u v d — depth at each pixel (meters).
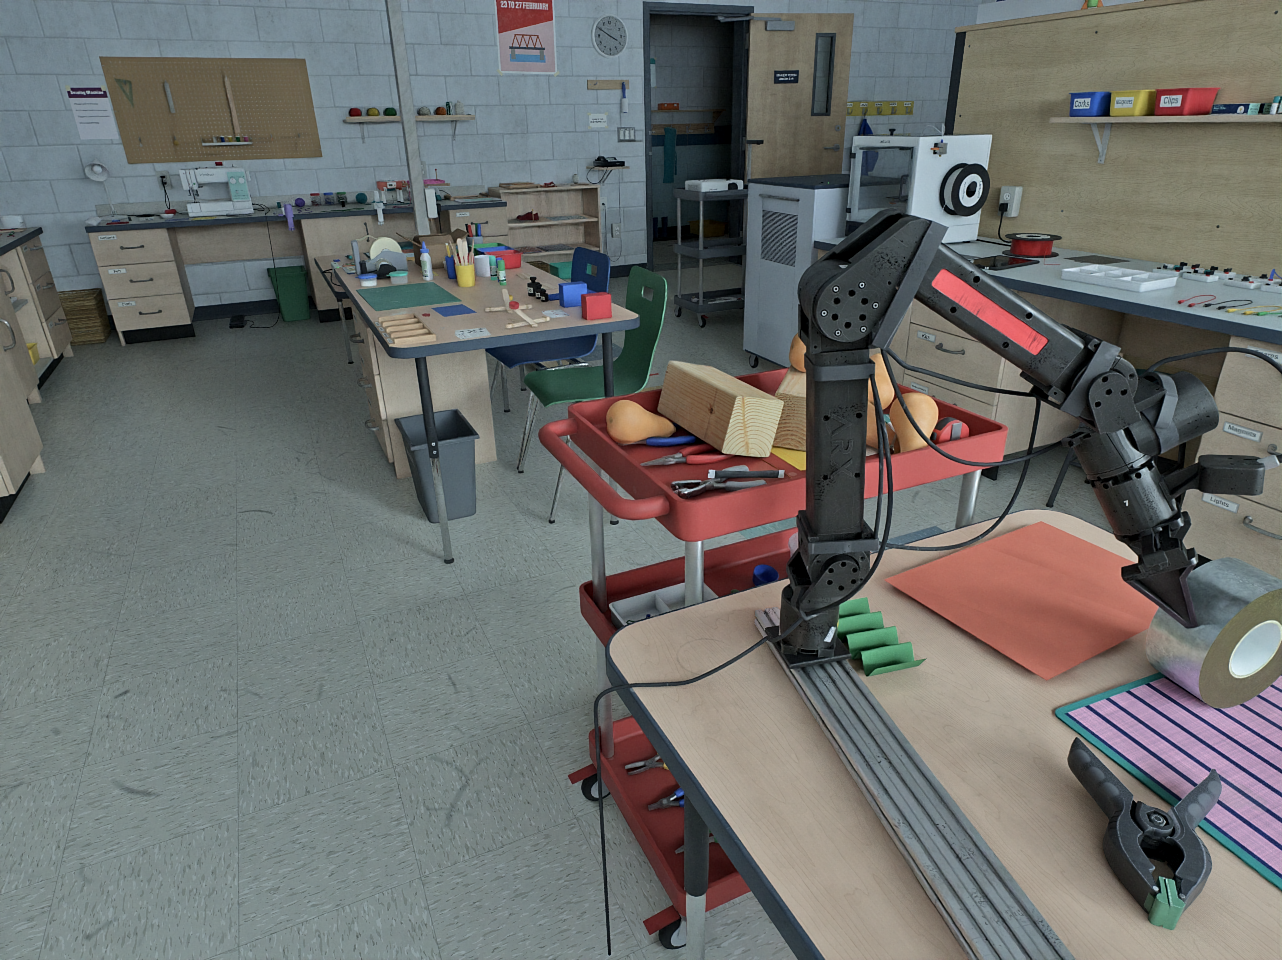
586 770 1.578
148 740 1.796
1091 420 0.736
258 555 2.563
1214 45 2.551
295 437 3.529
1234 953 0.557
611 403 1.321
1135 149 2.840
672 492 0.981
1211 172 2.631
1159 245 2.829
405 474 3.098
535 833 1.542
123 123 5.083
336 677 1.989
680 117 8.935
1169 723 0.762
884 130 7.592
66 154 5.043
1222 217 2.628
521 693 1.920
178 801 1.632
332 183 5.747
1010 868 0.623
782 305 3.928
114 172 5.181
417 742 1.774
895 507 2.791
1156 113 2.599
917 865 0.617
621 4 6.146
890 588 0.994
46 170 5.030
